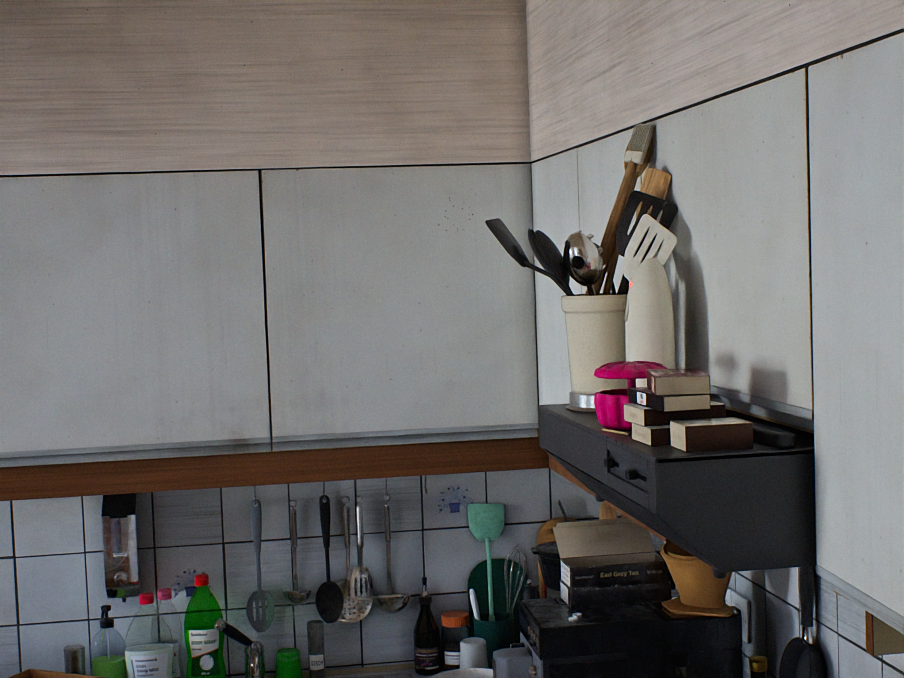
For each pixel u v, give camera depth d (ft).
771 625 8.287
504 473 10.682
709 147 5.962
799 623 7.872
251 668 9.549
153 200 9.138
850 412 4.660
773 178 5.273
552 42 8.739
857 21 4.514
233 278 9.246
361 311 9.392
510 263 9.536
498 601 10.668
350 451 9.506
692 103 6.154
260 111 9.218
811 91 4.890
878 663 6.890
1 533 10.113
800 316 5.078
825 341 4.857
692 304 6.277
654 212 6.465
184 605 10.349
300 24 9.231
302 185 9.286
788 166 5.126
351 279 9.370
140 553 10.264
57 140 9.023
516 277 9.548
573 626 7.763
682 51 6.258
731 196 5.725
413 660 10.648
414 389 9.476
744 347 5.655
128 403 9.179
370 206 9.365
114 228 9.108
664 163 6.590
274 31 9.206
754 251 5.499
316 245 9.321
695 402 5.234
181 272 9.190
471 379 9.534
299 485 10.437
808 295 4.998
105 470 9.254
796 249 5.087
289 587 10.466
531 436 9.674
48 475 9.197
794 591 7.914
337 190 9.325
